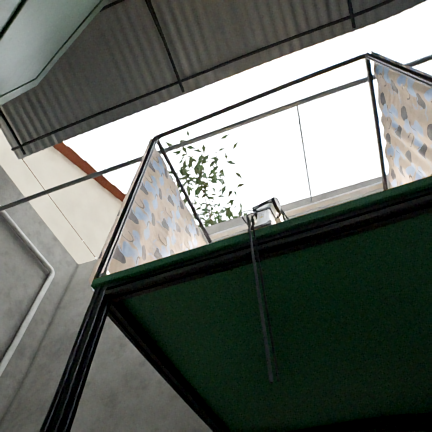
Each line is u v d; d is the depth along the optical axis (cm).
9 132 277.1
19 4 87.4
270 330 51.8
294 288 86.9
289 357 104.5
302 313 92.5
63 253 310.1
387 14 222.0
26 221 276.6
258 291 58.9
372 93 161.6
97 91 258.5
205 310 92.4
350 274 83.8
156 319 94.8
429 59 172.4
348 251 79.5
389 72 141.1
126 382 196.5
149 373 196.1
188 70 247.6
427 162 135.8
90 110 264.8
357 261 81.3
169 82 251.5
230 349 102.5
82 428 181.5
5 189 264.0
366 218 69.5
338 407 123.5
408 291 87.2
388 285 85.9
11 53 109.9
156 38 240.3
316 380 112.3
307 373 109.8
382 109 163.5
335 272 83.5
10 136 278.2
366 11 220.0
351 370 108.8
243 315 93.3
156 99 257.8
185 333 98.3
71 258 319.1
